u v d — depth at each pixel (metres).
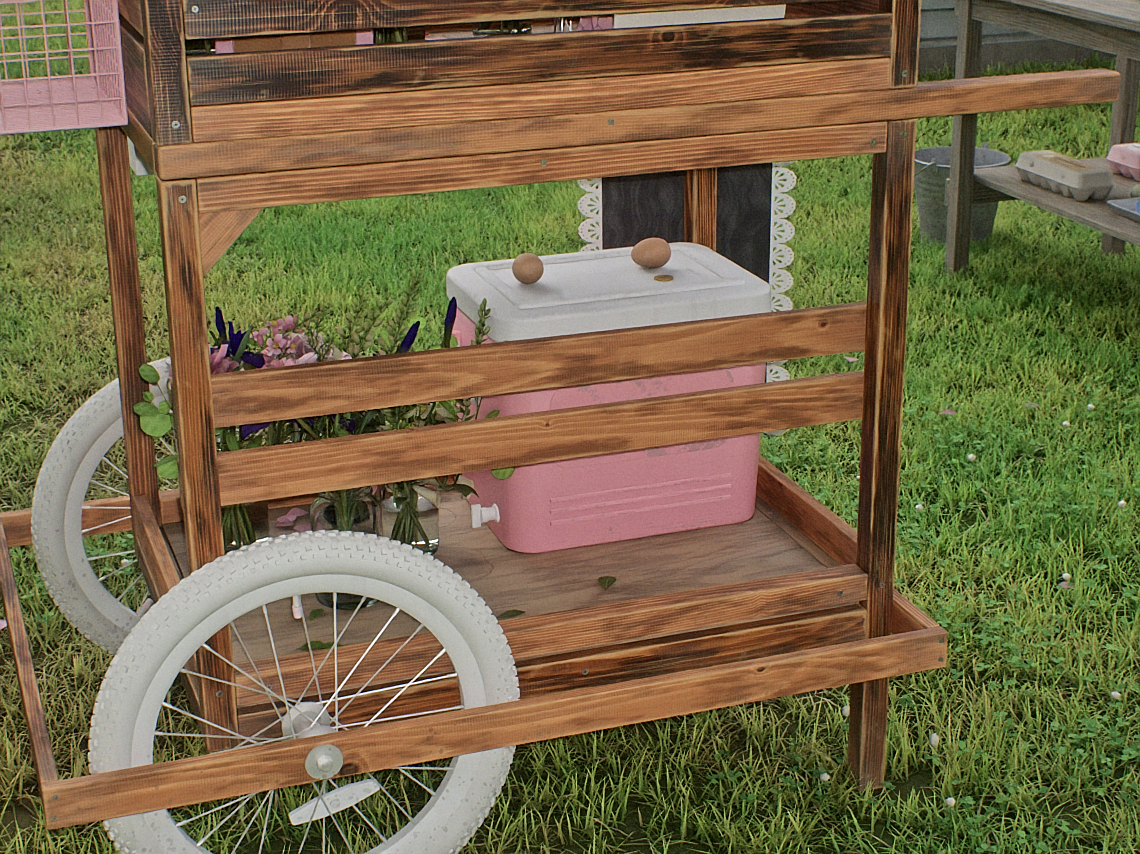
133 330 2.721
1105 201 4.721
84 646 3.052
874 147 2.349
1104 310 4.667
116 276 2.690
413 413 2.577
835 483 3.652
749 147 2.293
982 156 5.467
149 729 2.205
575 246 5.441
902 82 2.334
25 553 3.453
